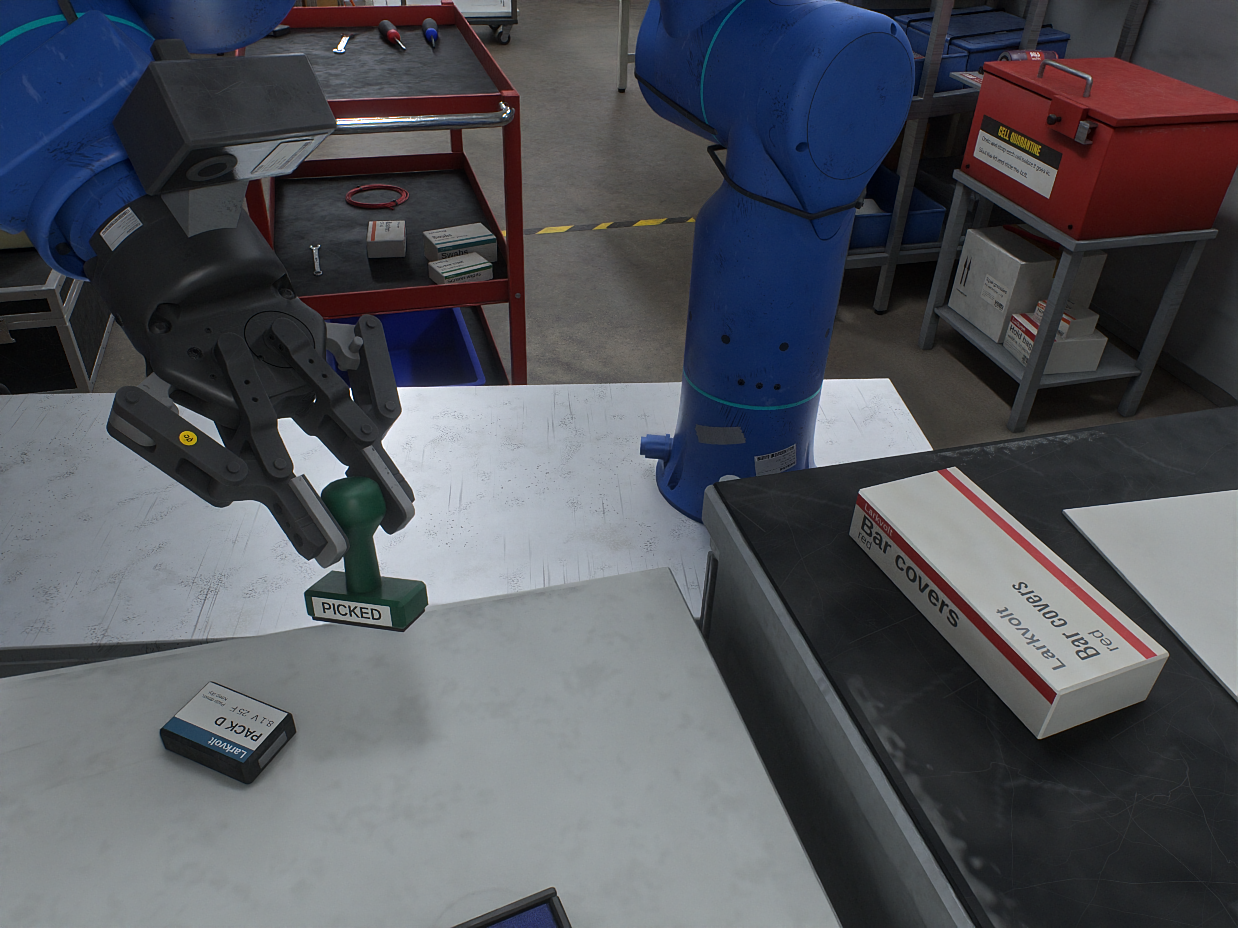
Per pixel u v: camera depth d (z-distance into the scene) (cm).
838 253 74.0
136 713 46.0
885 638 43.5
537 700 47.5
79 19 38.4
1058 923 32.8
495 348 217.5
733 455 82.8
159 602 75.6
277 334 42.6
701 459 84.7
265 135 36.4
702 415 82.5
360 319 46.5
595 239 323.6
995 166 227.6
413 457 92.7
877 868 39.5
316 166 219.0
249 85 36.2
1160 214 207.7
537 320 274.0
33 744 44.3
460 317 211.6
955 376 256.5
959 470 49.3
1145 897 33.7
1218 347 246.4
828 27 62.2
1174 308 225.3
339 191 213.6
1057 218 210.1
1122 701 40.1
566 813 42.4
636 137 417.2
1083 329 228.8
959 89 253.6
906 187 261.7
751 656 50.6
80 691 46.9
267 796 42.5
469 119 143.2
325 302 163.4
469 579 79.0
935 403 244.8
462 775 43.8
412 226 198.8
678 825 42.1
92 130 39.1
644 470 92.4
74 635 72.4
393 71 175.9
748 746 45.7
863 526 47.9
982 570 43.0
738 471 83.5
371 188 215.1
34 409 97.1
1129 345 274.8
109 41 38.2
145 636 72.6
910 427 100.3
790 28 63.9
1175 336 258.9
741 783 44.0
